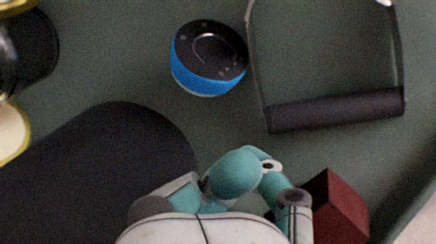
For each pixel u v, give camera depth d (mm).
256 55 352
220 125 390
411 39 329
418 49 331
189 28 330
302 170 392
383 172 378
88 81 397
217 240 130
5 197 236
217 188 182
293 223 180
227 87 326
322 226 351
